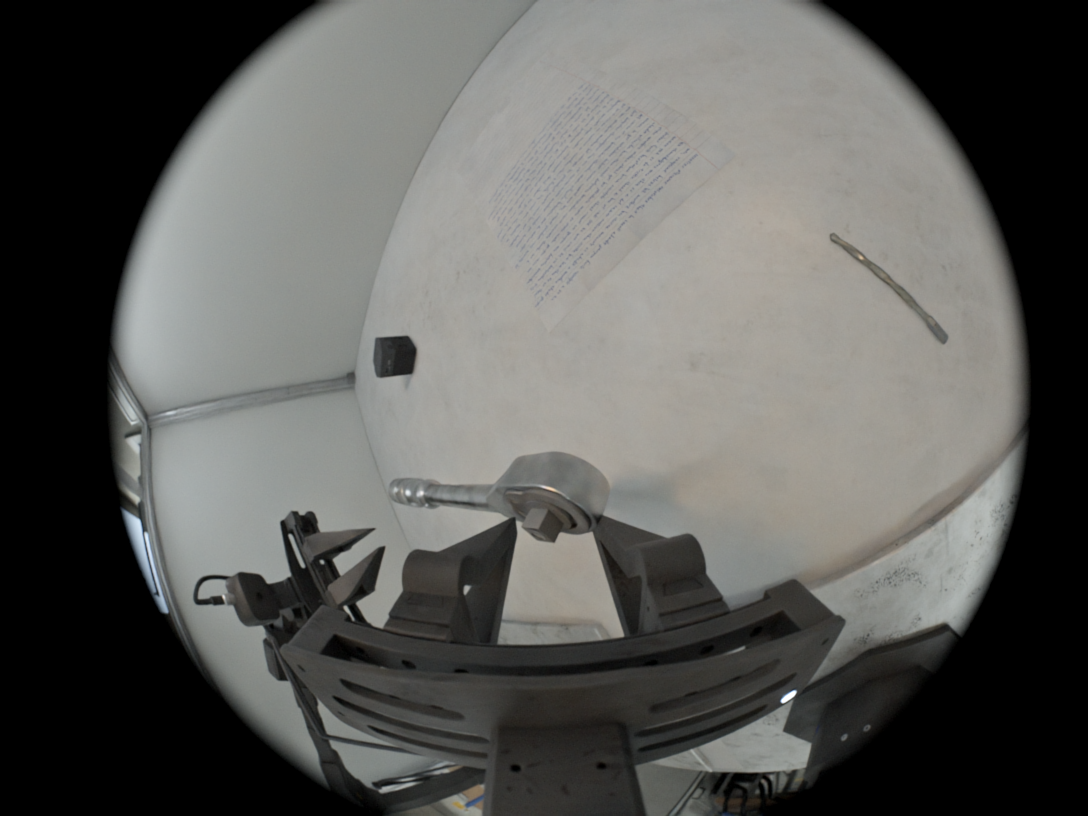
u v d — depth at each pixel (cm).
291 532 21.1
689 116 15.4
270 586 15.2
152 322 16.5
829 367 13.6
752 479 17.5
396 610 6.3
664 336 20.4
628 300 21.8
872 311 11.2
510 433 32.6
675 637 5.6
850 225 10.9
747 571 17.9
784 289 14.7
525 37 22.6
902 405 10.4
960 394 7.0
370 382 68.9
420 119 34.0
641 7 12.9
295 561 19.2
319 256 44.8
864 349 11.9
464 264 34.4
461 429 39.4
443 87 30.4
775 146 12.4
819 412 14.3
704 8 9.6
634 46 15.5
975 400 6.0
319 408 73.5
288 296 46.2
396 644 5.1
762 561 17.1
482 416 35.7
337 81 18.5
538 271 26.9
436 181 37.9
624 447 23.8
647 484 22.8
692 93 14.5
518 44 23.6
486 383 34.2
